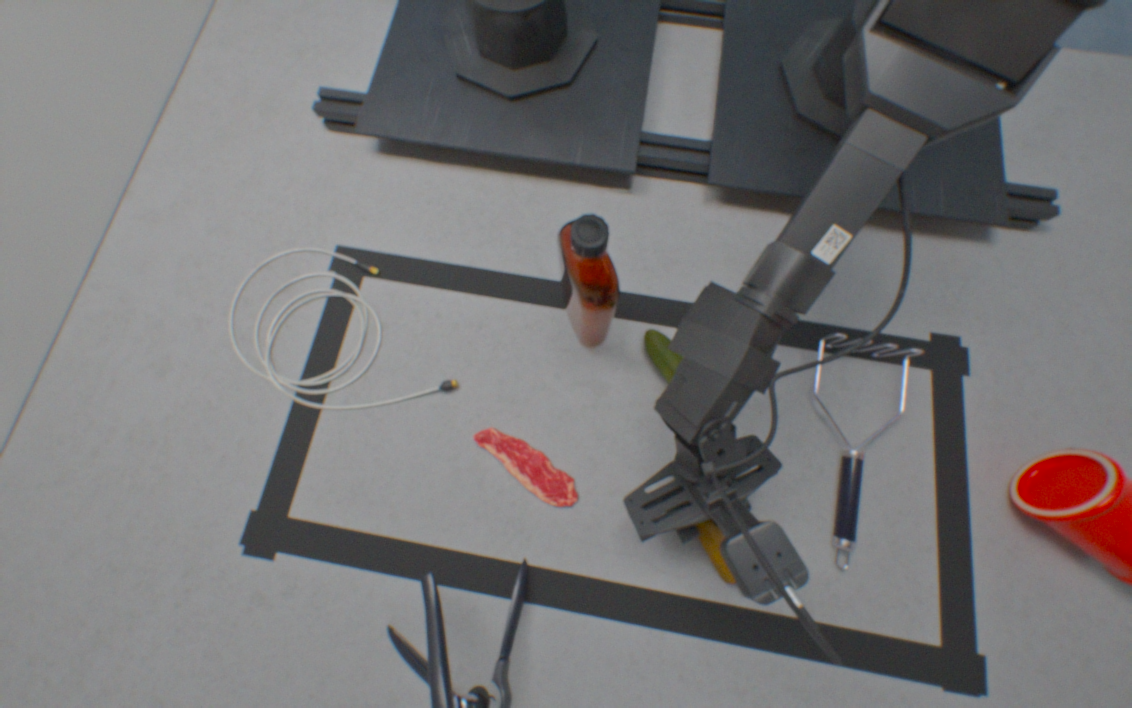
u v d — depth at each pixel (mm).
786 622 444
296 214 558
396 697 429
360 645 440
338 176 572
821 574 456
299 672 434
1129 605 448
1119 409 497
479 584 453
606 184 569
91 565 458
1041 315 525
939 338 518
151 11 564
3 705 427
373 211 559
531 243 548
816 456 485
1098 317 524
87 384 505
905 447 487
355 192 566
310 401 499
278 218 557
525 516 469
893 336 518
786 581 289
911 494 475
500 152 528
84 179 521
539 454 476
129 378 506
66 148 500
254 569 457
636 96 547
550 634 442
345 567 457
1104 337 518
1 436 484
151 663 436
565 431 491
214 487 477
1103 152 581
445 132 534
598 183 569
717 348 294
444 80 553
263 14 638
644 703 427
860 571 456
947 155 526
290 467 482
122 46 538
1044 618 446
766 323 282
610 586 453
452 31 561
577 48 554
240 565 458
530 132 534
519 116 540
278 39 627
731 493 334
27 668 435
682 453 350
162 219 557
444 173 573
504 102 545
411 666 409
